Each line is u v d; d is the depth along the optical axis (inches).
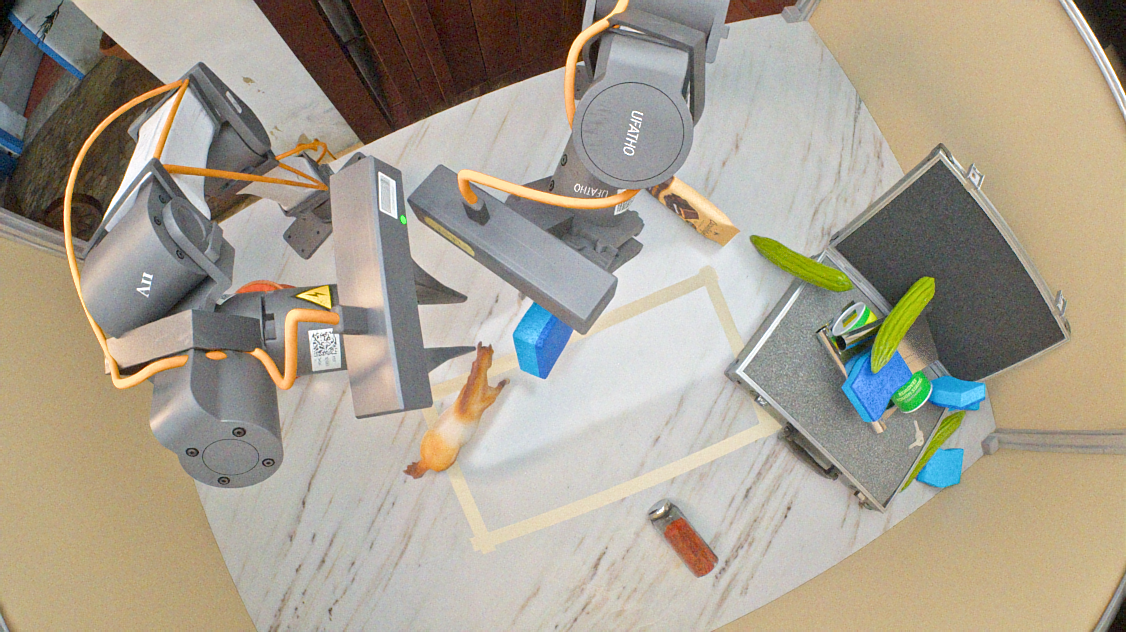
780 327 26.61
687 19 9.12
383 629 26.92
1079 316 17.13
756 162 30.06
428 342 29.01
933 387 24.45
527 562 27.40
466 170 8.39
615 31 8.88
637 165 8.77
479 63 57.54
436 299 14.73
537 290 9.62
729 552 27.22
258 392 8.72
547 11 53.39
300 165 22.72
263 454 8.59
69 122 72.78
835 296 26.76
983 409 27.76
